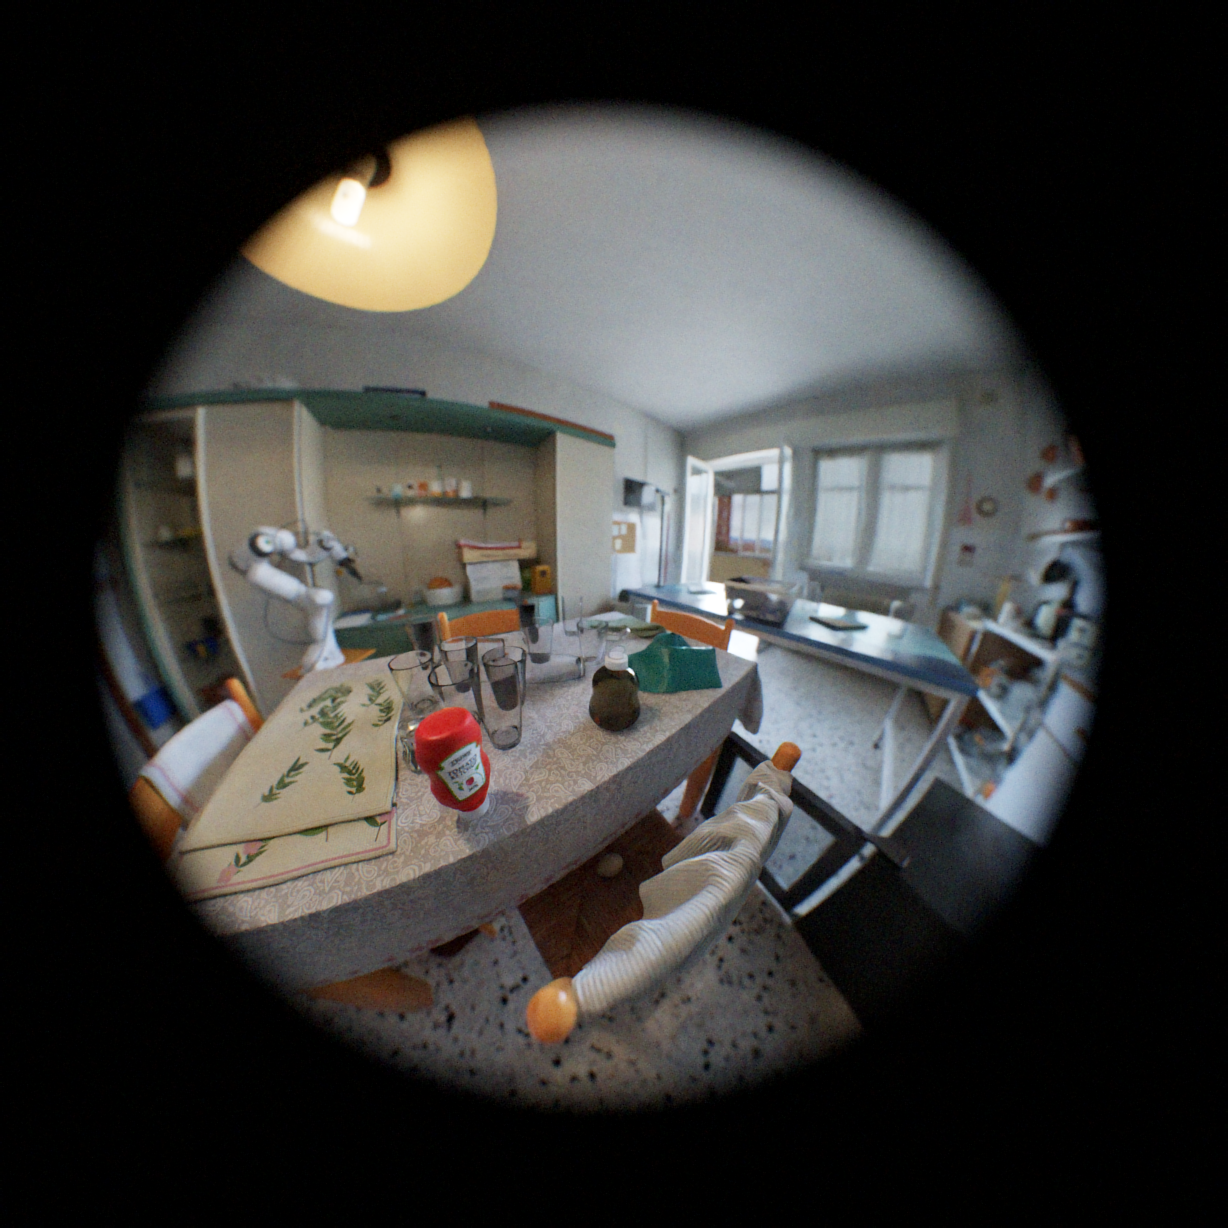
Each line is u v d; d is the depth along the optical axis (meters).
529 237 0.658
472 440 1.659
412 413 1.158
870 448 1.544
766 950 0.361
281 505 0.812
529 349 1.534
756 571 4.169
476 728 0.244
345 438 1.142
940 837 0.248
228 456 0.579
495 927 0.456
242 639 0.775
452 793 0.213
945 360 0.730
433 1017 0.212
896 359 0.948
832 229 0.399
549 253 0.759
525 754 0.357
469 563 1.631
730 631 0.795
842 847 0.353
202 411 0.426
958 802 0.292
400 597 1.614
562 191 0.452
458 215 0.194
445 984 0.290
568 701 0.502
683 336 1.363
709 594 1.500
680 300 1.048
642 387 2.092
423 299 0.343
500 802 0.271
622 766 0.338
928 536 1.297
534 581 1.981
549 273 0.884
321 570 1.099
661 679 0.547
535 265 0.824
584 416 2.187
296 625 0.963
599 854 0.416
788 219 0.433
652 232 0.638
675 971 0.357
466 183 0.141
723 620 1.060
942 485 1.137
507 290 0.969
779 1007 0.224
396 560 1.546
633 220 0.585
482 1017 0.239
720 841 0.204
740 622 0.990
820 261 0.570
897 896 0.211
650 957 0.101
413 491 1.455
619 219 0.584
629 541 2.895
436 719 0.225
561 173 0.376
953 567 1.140
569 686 0.559
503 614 1.015
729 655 0.707
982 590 0.974
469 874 0.204
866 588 1.828
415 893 0.164
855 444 1.627
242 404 0.549
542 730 0.414
